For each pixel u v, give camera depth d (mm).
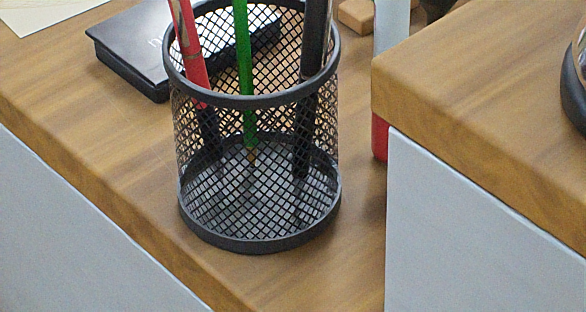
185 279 712
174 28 661
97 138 758
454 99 478
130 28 803
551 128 466
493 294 504
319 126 657
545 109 473
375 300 667
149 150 750
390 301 563
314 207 686
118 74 795
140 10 815
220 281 681
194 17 679
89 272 814
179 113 700
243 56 694
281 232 698
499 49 497
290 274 681
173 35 667
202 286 699
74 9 843
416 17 829
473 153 474
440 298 533
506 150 461
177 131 701
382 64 494
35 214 839
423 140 493
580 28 462
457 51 497
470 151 475
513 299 496
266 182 725
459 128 474
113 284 793
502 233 483
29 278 904
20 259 900
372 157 741
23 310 945
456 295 523
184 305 728
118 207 736
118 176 735
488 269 499
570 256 460
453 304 528
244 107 629
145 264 743
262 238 685
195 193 720
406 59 495
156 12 813
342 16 822
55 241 834
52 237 835
